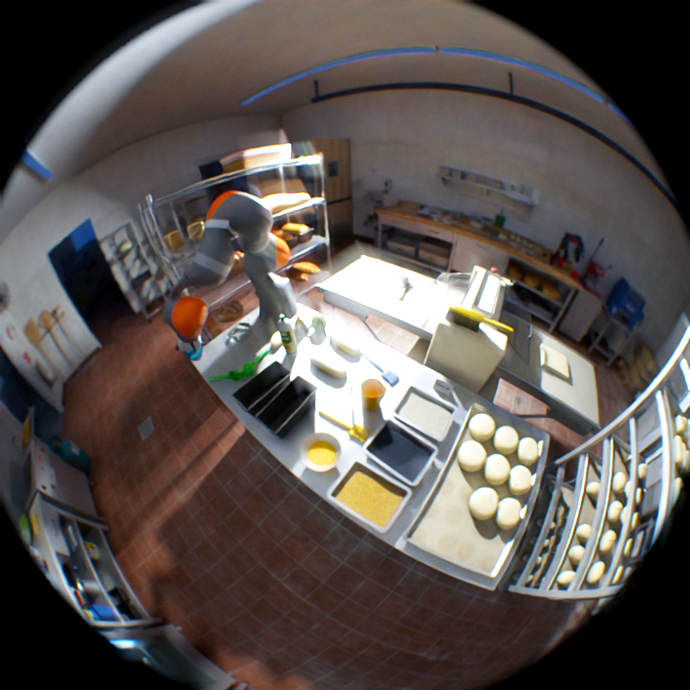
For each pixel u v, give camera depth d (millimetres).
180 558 905
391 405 866
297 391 902
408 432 748
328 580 929
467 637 394
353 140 2866
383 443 740
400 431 766
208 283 628
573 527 287
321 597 836
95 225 1706
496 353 762
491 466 602
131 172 1747
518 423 735
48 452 638
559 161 1163
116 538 816
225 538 1098
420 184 2830
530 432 676
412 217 2621
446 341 908
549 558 376
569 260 1893
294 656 430
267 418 804
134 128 1025
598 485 323
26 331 1016
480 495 542
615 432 1100
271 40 467
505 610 467
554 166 1273
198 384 2048
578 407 689
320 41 584
